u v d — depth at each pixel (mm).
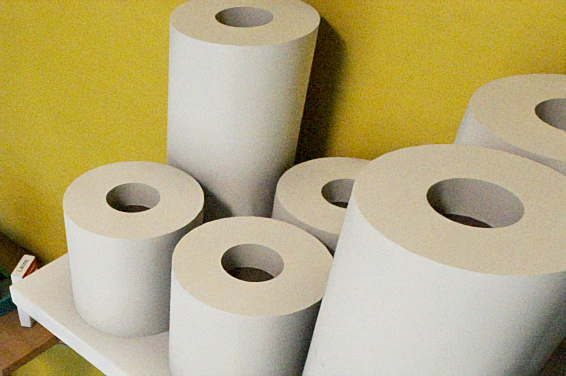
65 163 872
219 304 399
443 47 443
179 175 504
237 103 456
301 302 397
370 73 491
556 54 398
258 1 483
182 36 447
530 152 322
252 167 494
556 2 384
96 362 521
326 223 452
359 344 322
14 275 900
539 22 395
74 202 484
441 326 285
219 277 417
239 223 457
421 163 319
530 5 394
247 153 485
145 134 720
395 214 290
